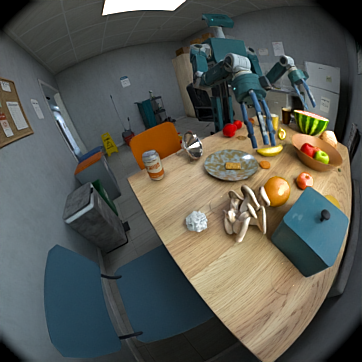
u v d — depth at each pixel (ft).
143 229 4.126
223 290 0.670
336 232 0.382
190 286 1.450
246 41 4.577
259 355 0.211
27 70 1.704
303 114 1.443
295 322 0.279
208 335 1.508
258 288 0.595
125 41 5.863
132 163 7.910
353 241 0.491
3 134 1.069
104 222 3.068
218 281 0.729
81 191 3.075
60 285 0.761
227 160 1.692
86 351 0.330
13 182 1.321
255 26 3.162
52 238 1.939
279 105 4.956
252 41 4.274
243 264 0.763
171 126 3.232
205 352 1.176
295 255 0.565
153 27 4.833
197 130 9.487
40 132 2.896
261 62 5.045
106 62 6.994
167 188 1.593
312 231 0.489
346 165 0.894
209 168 1.595
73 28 1.947
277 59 4.012
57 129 4.585
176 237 1.086
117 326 1.703
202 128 9.609
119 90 8.958
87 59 6.011
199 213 1.033
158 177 1.708
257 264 0.724
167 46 8.309
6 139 1.178
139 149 3.007
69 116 7.554
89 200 2.669
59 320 0.434
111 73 7.780
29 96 2.174
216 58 1.874
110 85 8.335
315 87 2.521
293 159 1.380
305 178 0.942
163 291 1.475
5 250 0.653
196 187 1.483
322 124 1.220
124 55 7.319
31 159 2.147
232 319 0.495
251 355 0.563
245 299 0.572
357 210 0.653
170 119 11.248
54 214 2.439
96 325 0.711
